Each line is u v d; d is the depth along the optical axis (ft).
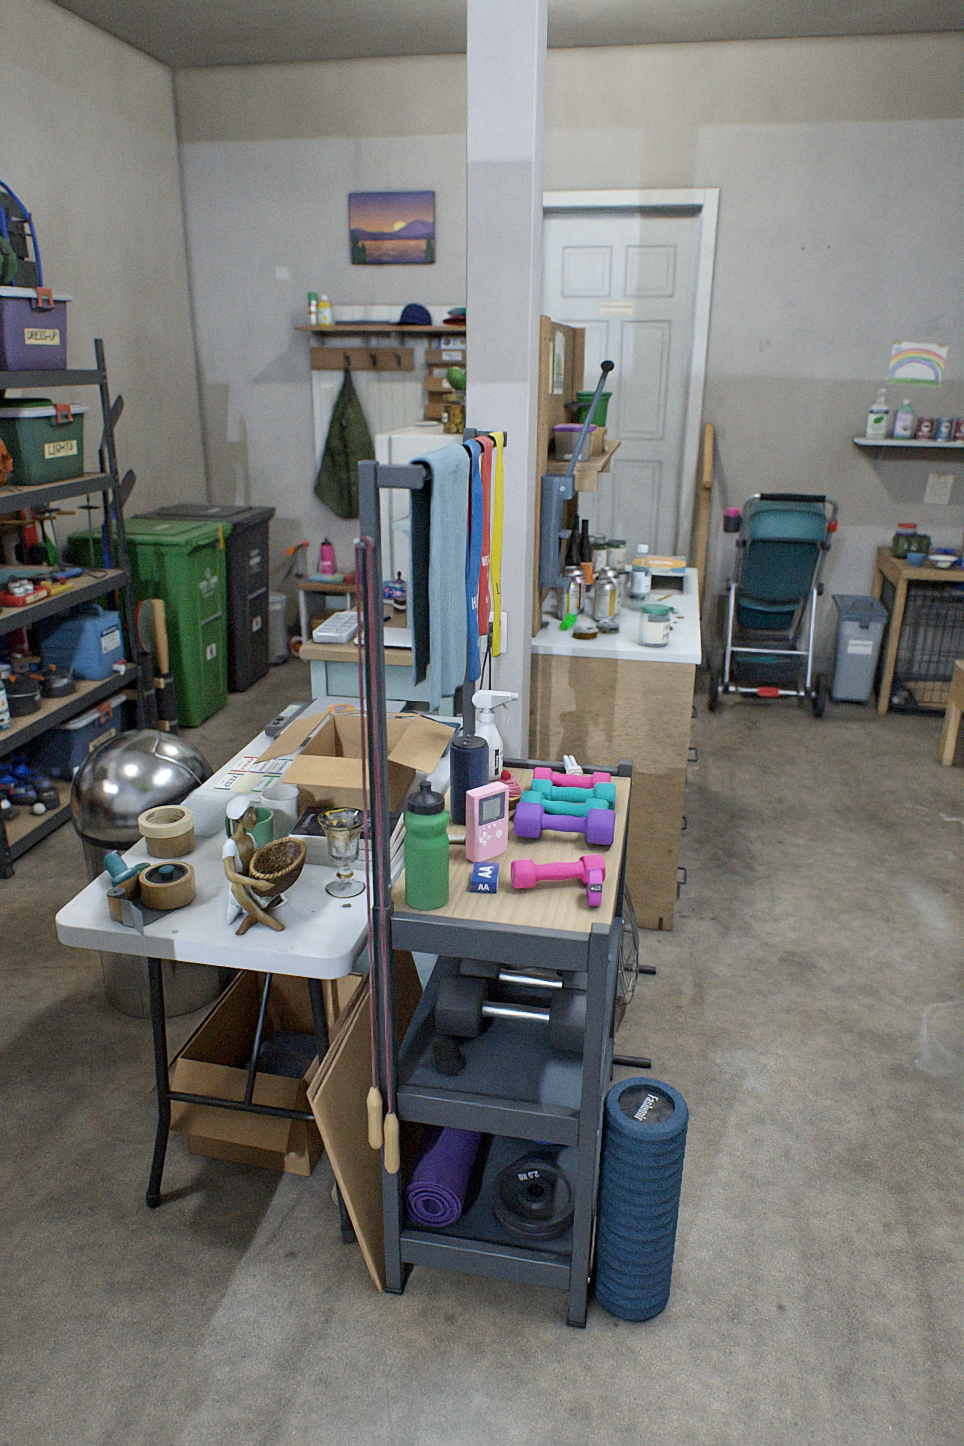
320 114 16.562
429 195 16.616
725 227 15.987
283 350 18.067
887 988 9.153
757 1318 5.980
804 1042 8.422
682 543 17.834
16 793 11.895
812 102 15.155
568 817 6.010
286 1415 5.406
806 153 15.407
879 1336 5.869
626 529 18.286
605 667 9.201
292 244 17.385
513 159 7.335
